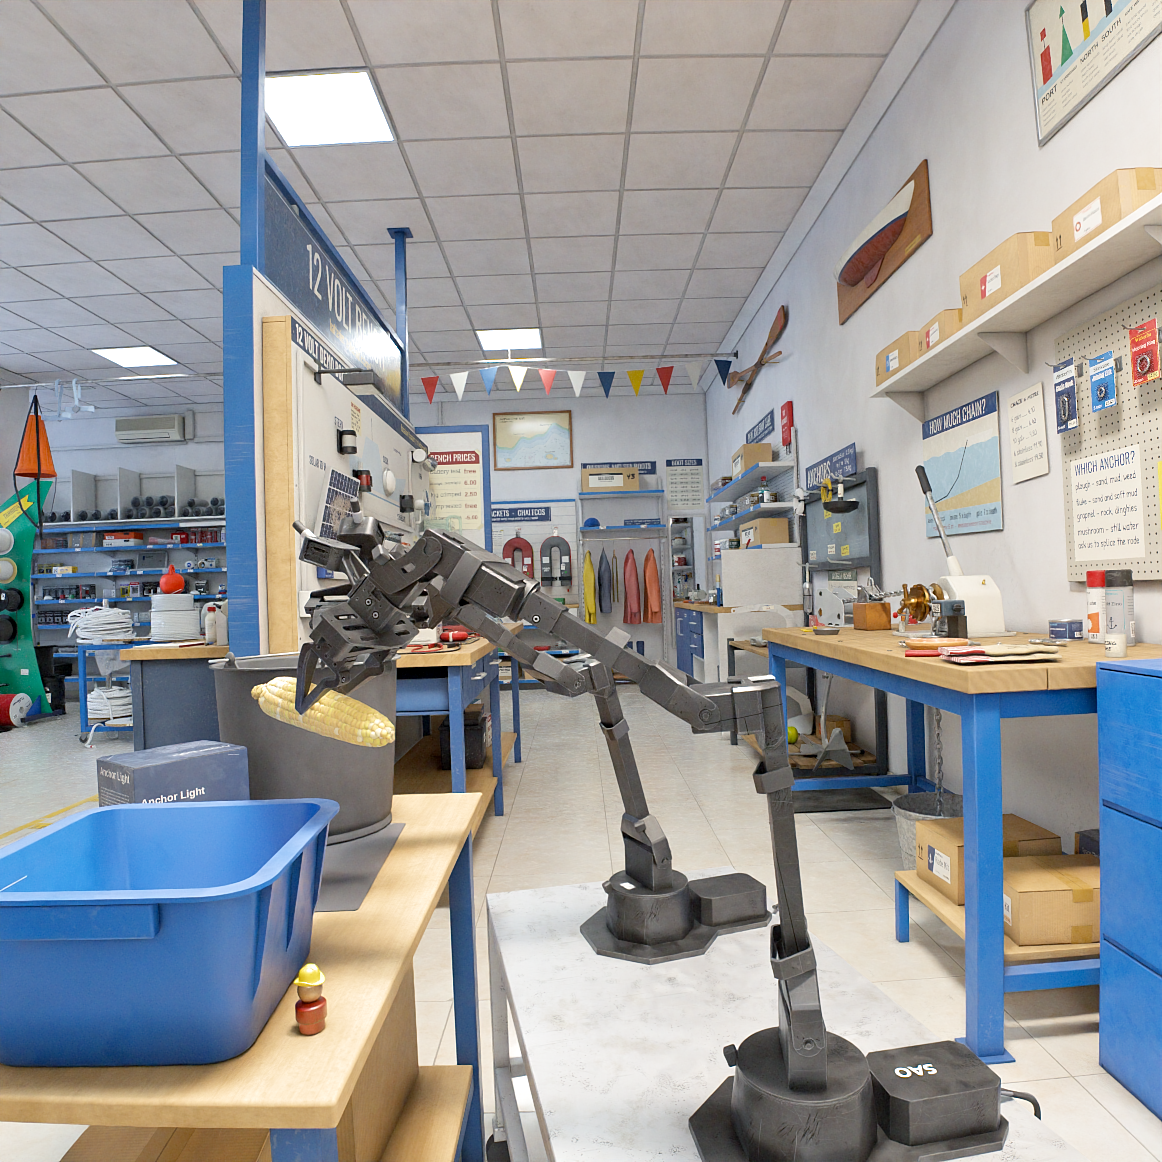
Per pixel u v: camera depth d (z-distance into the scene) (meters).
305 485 2.569
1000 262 2.366
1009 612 2.740
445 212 4.627
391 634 0.794
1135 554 2.045
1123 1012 1.477
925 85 3.163
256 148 2.520
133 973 0.573
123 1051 0.580
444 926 2.428
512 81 3.420
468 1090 1.303
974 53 2.755
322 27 3.011
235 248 4.954
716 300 6.247
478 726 3.827
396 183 4.261
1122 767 1.486
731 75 3.421
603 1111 0.775
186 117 3.541
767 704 0.702
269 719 1.110
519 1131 1.176
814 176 4.329
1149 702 1.408
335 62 3.227
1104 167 2.109
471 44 3.162
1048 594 2.498
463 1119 1.241
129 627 6.223
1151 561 1.985
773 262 5.470
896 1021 0.913
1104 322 2.125
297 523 0.800
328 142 3.819
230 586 2.410
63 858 0.728
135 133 3.632
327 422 2.872
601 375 7.136
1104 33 2.047
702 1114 0.751
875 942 2.198
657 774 4.363
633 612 8.244
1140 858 1.434
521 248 5.169
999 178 2.657
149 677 2.919
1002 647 1.733
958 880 1.952
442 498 4.950
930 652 1.911
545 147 3.969
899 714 3.750
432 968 2.148
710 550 8.901
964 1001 1.851
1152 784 1.402
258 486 2.463
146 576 8.805
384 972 0.743
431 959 2.203
